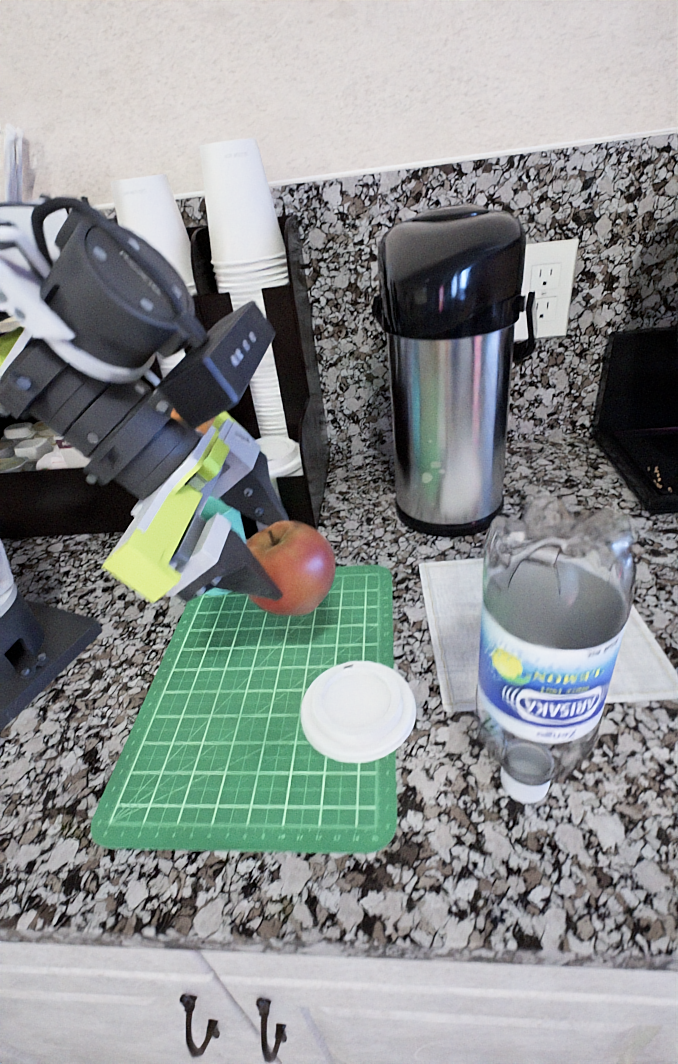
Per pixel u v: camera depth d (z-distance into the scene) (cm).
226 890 33.8
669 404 71.9
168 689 47.6
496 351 50.7
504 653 27.0
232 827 36.8
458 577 55.8
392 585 56.1
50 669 49.9
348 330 71.6
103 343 25.8
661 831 33.8
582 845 33.6
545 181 60.6
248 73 58.2
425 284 42.2
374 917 31.7
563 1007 41.7
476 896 32.0
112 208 65.1
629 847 33.3
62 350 25.9
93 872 35.6
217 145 53.2
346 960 38.7
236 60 57.7
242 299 60.4
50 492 67.8
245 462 37.3
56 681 50.2
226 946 32.8
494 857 33.6
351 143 61.2
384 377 75.0
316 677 46.8
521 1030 46.4
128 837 37.1
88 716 46.4
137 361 27.8
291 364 63.2
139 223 57.3
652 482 62.6
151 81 59.2
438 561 58.5
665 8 53.2
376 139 60.9
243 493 38.7
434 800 37.0
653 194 60.6
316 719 41.6
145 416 29.8
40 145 63.3
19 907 34.4
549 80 56.9
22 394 27.1
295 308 59.5
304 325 64.2
